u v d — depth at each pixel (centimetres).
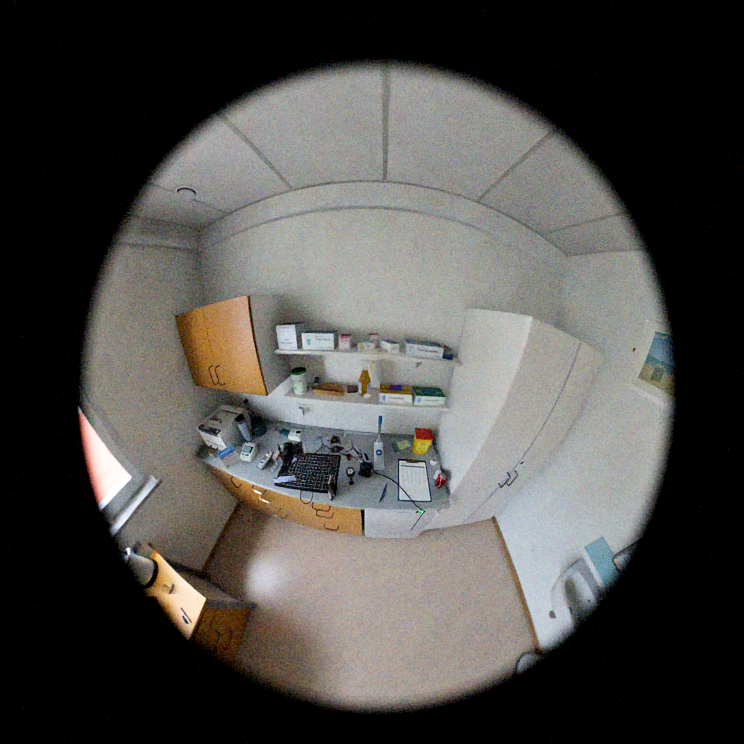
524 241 57.8
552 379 47.9
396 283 82.2
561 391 50.1
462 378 90.6
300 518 105.2
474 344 77.6
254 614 42.7
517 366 46.7
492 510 110.5
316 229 67.5
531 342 42.1
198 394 85.1
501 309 83.5
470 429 77.0
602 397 43.8
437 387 111.5
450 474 92.0
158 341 47.3
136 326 30.4
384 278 81.1
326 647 37.8
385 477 96.6
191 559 44.3
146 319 36.1
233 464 83.5
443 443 110.3
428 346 79.7
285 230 66.1
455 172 38.9
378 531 107.4
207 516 75.3
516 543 85.0
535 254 60.1
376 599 73.7
